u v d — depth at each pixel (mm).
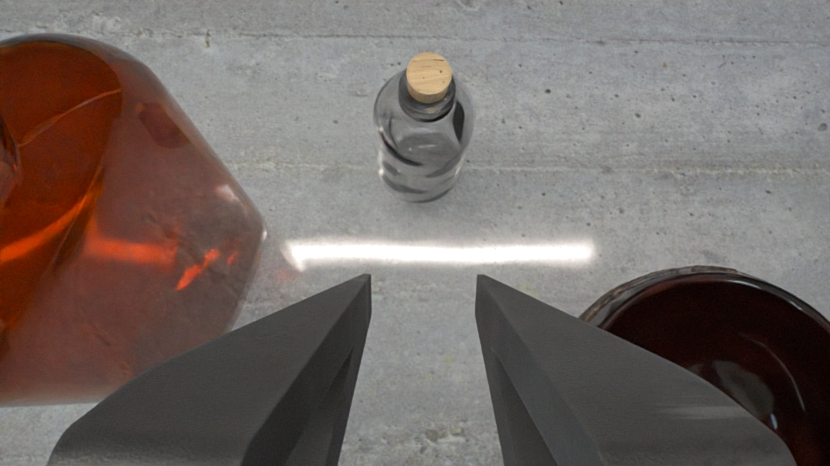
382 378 313
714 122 345
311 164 333
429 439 308
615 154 339
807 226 335
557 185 335
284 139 336
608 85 347
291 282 321
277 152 334
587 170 337
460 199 332
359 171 333
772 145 343
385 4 352
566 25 353
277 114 338
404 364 315
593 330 107
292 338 103
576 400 83
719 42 354
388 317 319
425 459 306
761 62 352
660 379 88
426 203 331
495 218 331
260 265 322
